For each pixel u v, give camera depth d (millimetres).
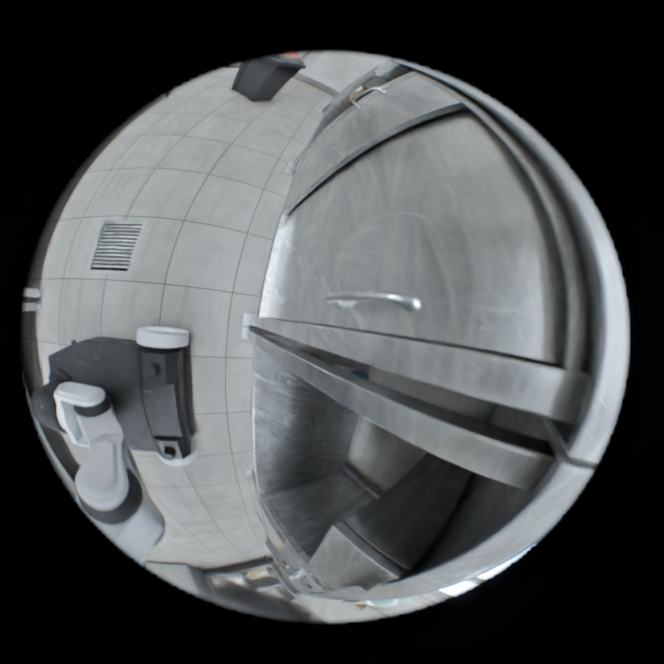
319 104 506
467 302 121
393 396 166
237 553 682
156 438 349
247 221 613
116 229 258
